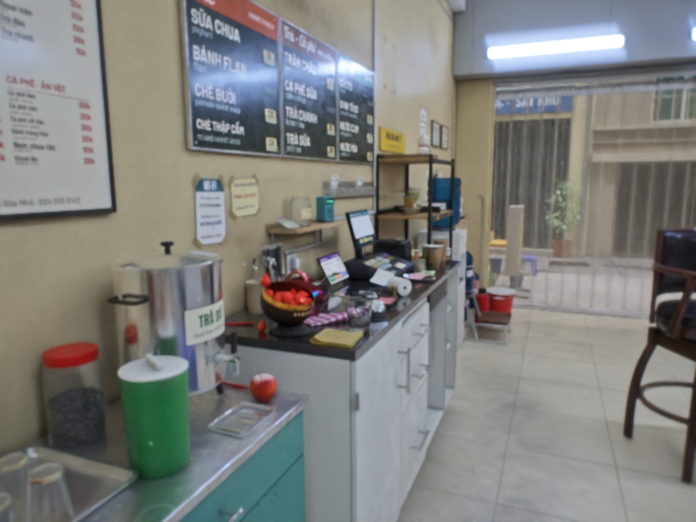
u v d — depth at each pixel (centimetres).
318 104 232.9
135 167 136.2
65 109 114.3
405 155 313.5
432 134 447.5
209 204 165.6
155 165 142.9
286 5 205.0
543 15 479.3
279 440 125.2
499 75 519.6
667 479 234.0
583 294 611.4
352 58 272.2
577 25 470.1
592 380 349.8
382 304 176.4
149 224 142.0
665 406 309.3
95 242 125.6
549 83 513.7
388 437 175.4
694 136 829.0
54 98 111.7
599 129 869.8
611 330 465.2
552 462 248.6
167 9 143.9
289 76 206.7
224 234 174.0
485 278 564.0
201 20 154.9
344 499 149.6
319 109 234.1
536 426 284.9
